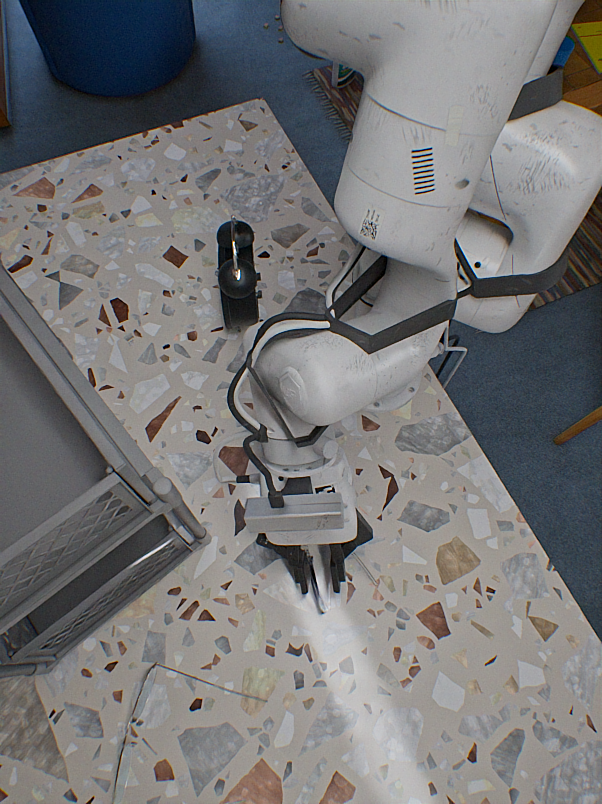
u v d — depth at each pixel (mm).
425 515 701
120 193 897
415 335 471
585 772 594
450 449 737
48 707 604
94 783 578
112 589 564
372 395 452
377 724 607
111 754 588
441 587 666
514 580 672
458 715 612
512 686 626
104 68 1959
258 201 899
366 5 269
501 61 267
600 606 1396
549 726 611
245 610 650
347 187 337
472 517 702
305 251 861
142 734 596
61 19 1810
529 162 403
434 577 671
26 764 582
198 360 780
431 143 294
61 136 1987
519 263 459
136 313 807
